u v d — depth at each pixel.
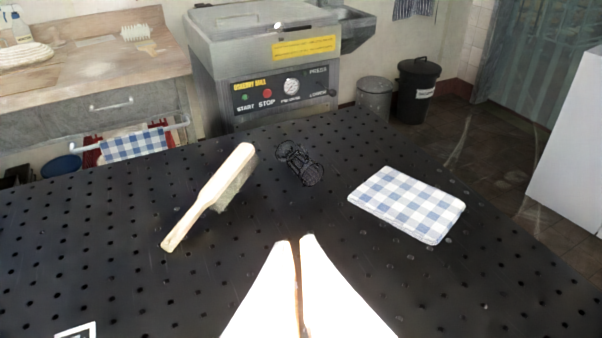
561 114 1.643
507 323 0.579
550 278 0.650
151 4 1.698
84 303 0.618
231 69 1.393
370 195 0.839
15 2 1.431
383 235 0.753
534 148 2.363
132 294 0.636
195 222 0.789
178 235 0.722
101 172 0.943
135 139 1.271
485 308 0.615
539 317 0.585
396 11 2.363
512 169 2.169
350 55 2.399
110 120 1.288
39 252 0.713
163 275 0.672
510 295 0.624
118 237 0.751
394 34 2.472
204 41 1.363
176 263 0.696
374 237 0.748
